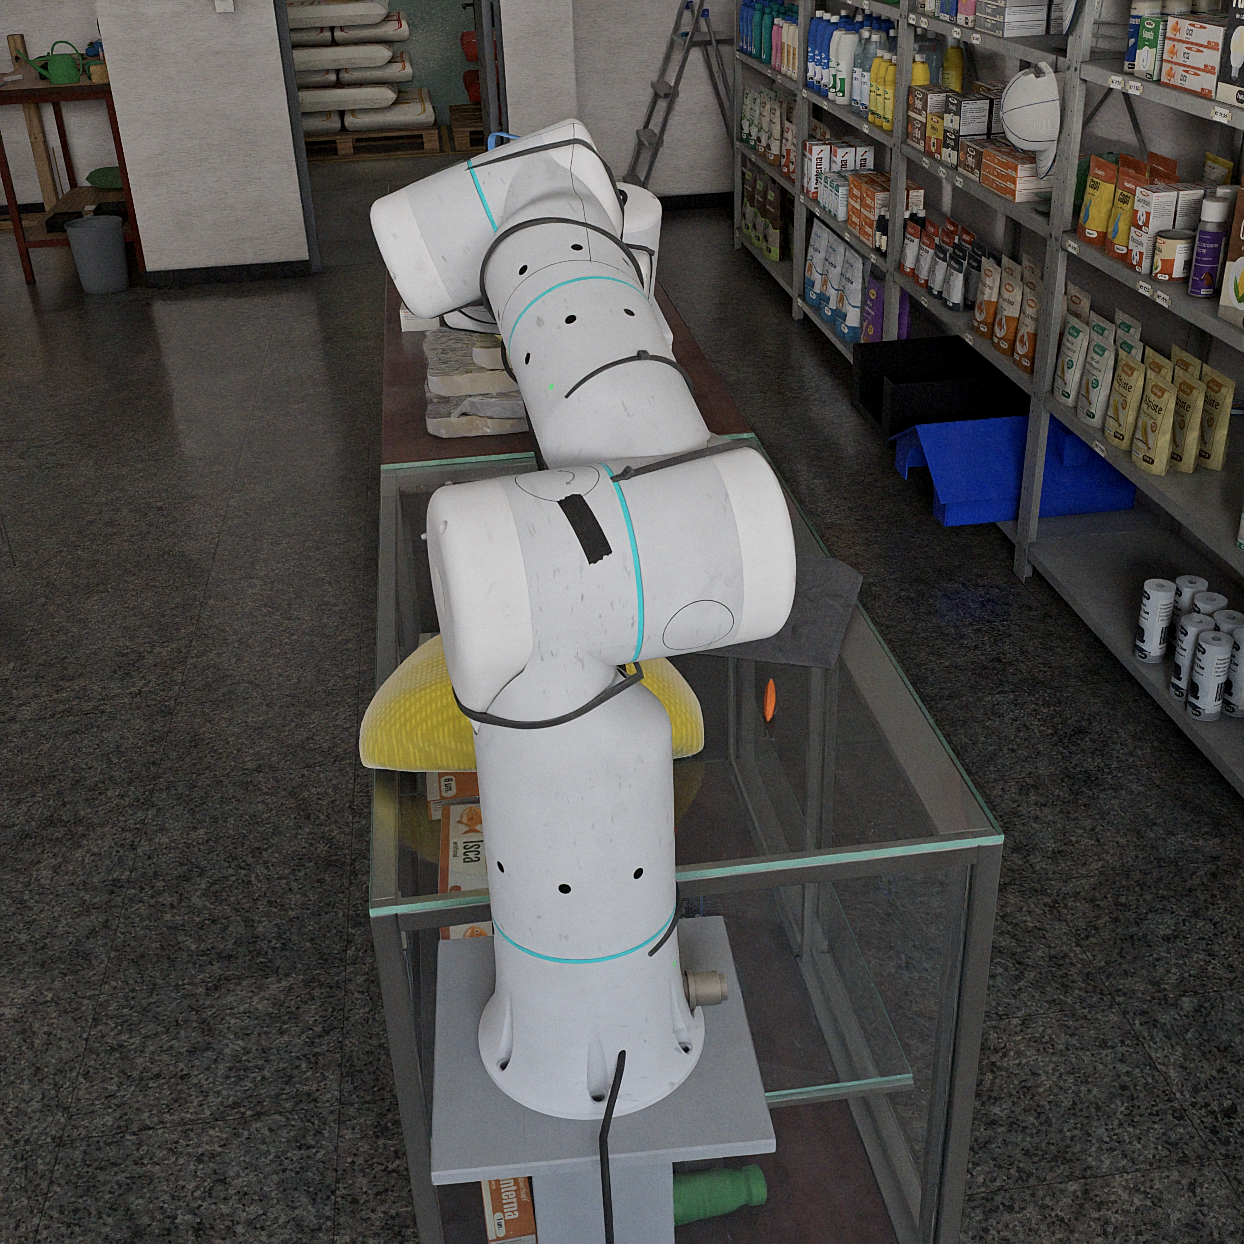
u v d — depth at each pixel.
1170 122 3.438
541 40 6.227
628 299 0.936
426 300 1.093
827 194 5.079
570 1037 0.927
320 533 4.038
